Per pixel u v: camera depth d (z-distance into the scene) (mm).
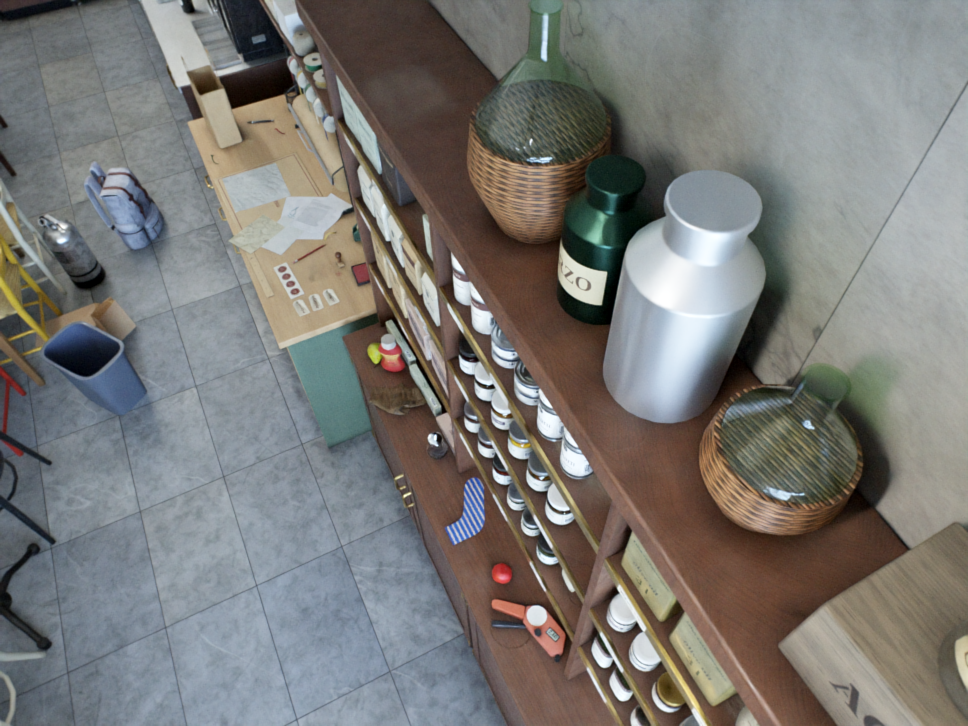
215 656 3047
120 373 3599
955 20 659
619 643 1528
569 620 1860
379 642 3065
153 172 4913
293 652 3049
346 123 2115
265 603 3173
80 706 2949
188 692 2968
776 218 967
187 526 3394
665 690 1407
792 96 864
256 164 3541
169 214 4664
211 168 3530
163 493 3497
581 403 1110
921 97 716
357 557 3286
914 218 774
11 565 3305
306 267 3126
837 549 966
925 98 713
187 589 3218
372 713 2904
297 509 3432
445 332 1877
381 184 1956
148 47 5825
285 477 3533
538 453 1473
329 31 1753
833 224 880
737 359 1153
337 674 2994
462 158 1462
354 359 2828
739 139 976
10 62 5733
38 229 4606
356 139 2073
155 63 5689
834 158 841
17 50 5832
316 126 3379
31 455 3464
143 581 3245
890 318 855
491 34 1570
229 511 3433
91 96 5444
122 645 3084
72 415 3773
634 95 1162
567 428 1132
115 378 3583
